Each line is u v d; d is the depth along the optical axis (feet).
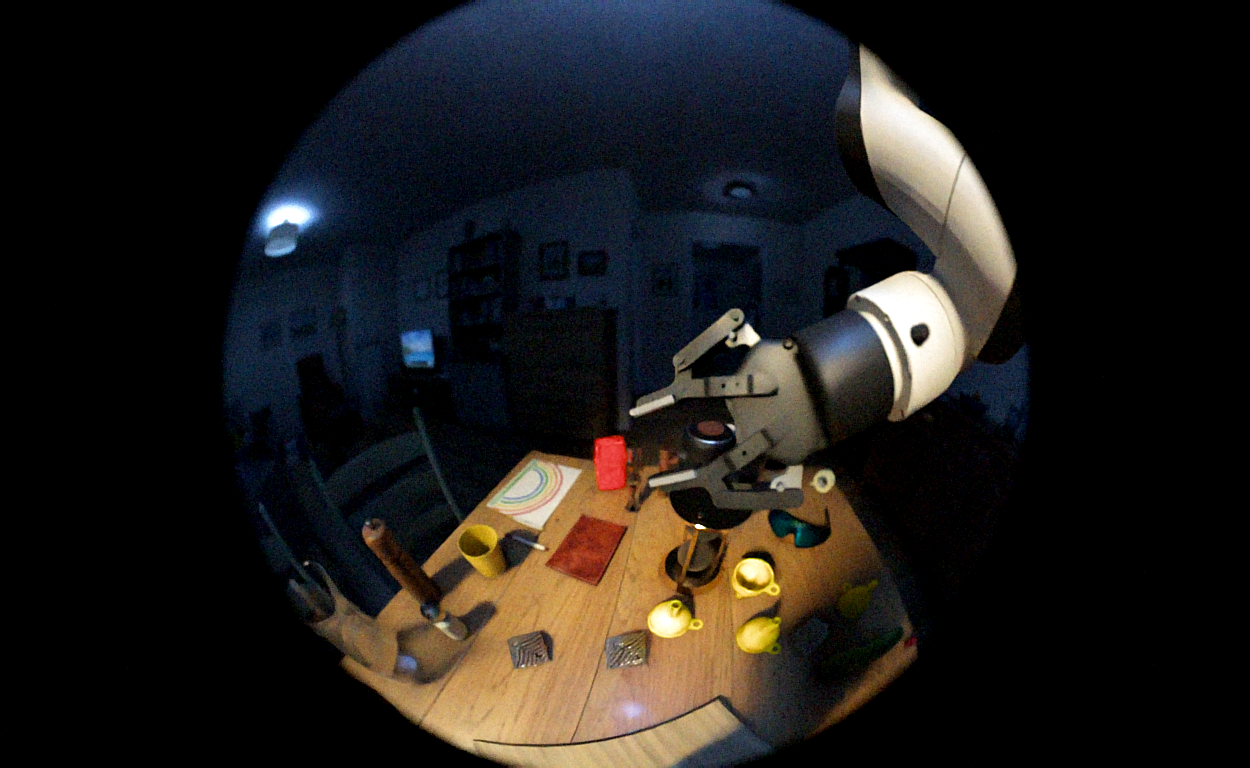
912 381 0.213
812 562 0.859
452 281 6.881
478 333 7.933
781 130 2.773
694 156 4.815
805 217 7.079
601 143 4.386
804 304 9.079
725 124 3.183
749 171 5.030
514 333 6.107
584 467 2.000
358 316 6.422
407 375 7.922
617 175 5.804
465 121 2.406
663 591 0.907
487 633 0.557
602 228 6.356
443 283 7.763
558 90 2.276
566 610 0.785
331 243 3.862
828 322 0.357
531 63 1.384
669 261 9.984
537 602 0.805
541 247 6.733
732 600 0.790
